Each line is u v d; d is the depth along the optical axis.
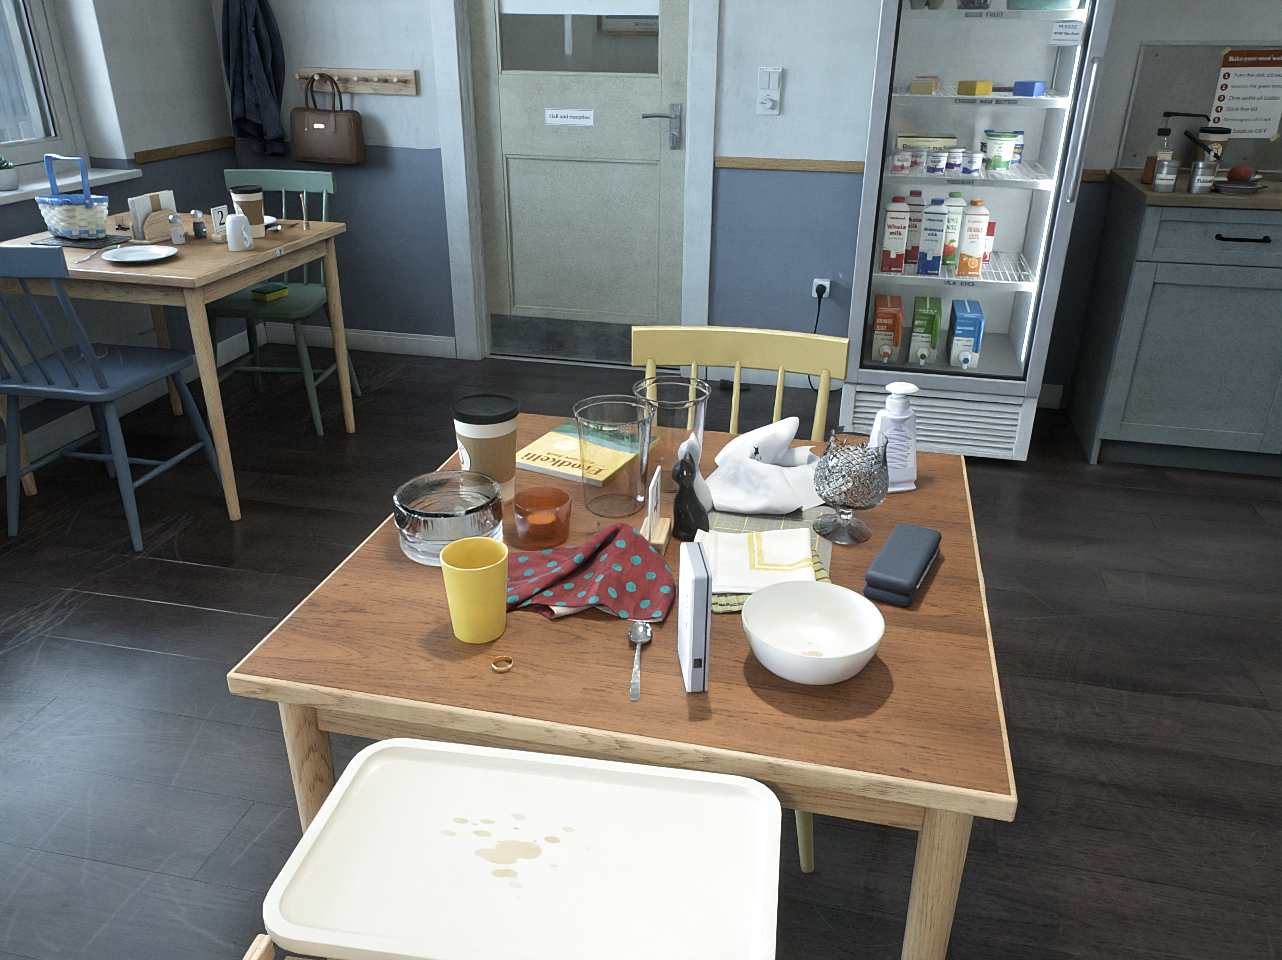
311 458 3.370
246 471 3.268
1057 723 2.140
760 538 1.292
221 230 2.994
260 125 4.044
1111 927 1.665
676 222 3.988
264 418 3.696
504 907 0.791
